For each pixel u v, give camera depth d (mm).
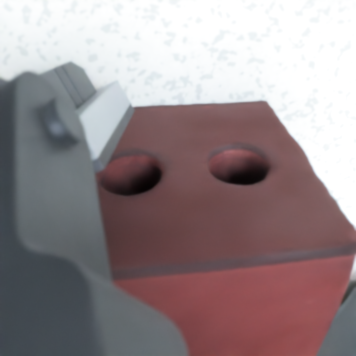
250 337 80
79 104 65
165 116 100
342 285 74
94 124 54
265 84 106
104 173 87
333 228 71
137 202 76
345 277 73
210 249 67
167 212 74
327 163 125
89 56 95
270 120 100
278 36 98
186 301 70
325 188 80
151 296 68
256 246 68
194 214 74
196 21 93
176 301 70
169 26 93
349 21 98
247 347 83
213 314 74
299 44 100
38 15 88
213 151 90
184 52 98
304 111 112
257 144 92
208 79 103
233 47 98
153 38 94
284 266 68
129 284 66
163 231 70
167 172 83
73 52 94
